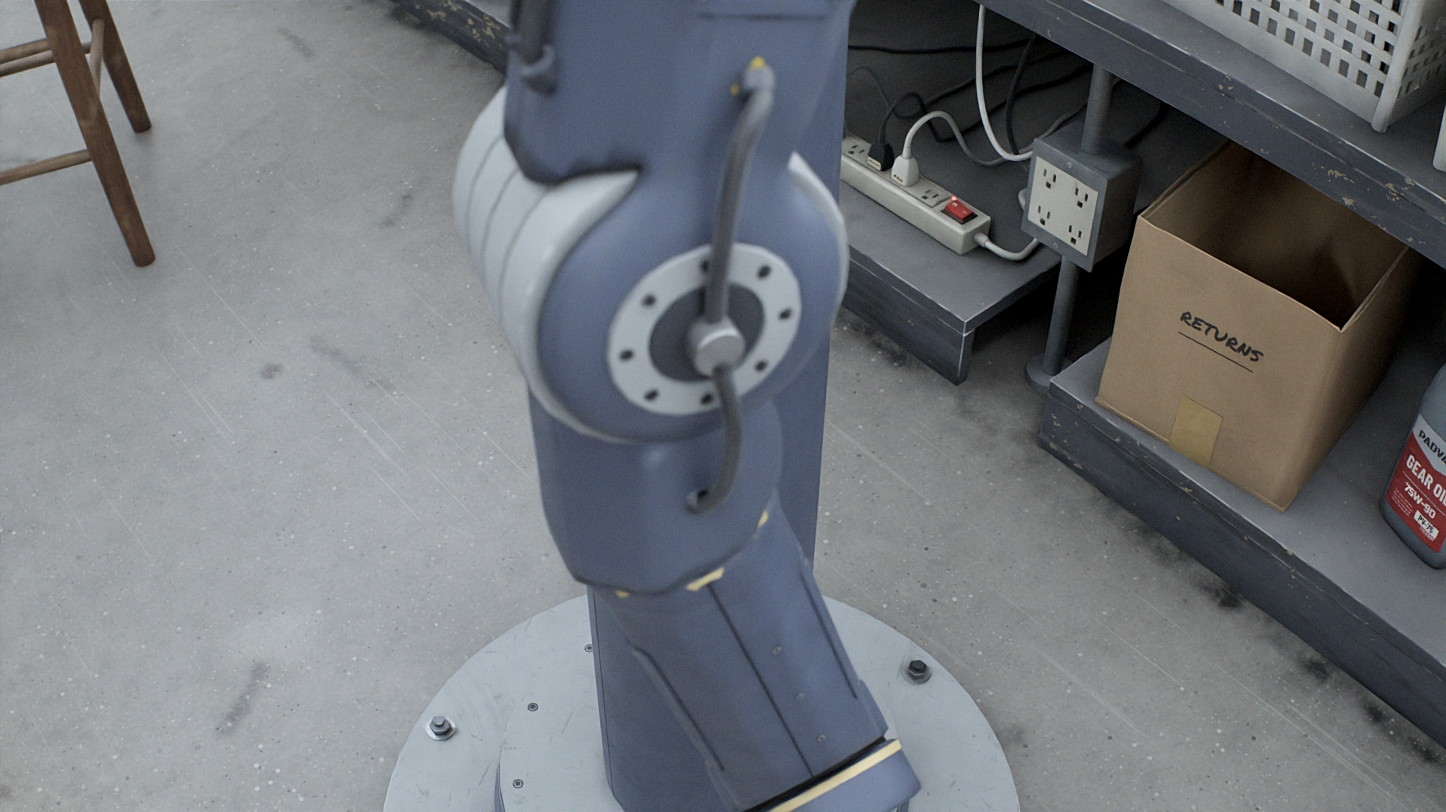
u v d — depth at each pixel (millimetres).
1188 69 1234
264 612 1423
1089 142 1445
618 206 400
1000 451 1585
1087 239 1472
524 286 411
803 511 888
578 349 417
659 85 380
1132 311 1403
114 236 1885
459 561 1475
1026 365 1670
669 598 519
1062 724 1325
